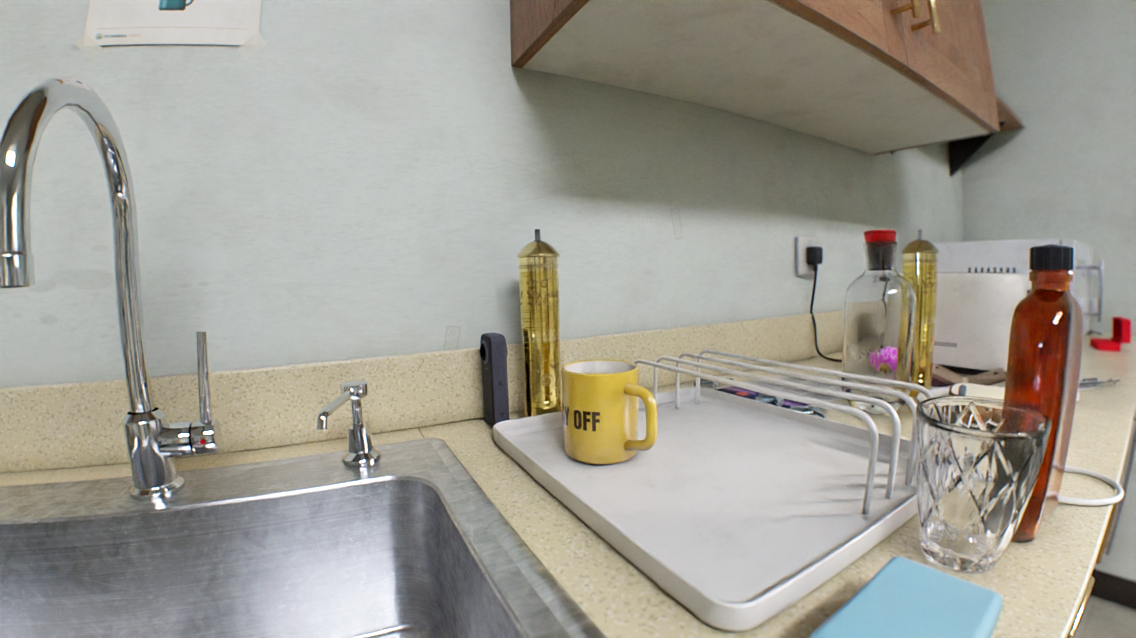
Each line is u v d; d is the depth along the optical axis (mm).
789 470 416
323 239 551
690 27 531
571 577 285
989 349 678
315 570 407
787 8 477
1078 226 1101
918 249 608
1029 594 200
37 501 323
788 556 282
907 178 1208
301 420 535
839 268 1048
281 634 389
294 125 523
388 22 561
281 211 526
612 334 741
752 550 294
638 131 752
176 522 352
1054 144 1133
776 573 266
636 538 322
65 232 412
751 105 801
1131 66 860
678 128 790
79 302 426
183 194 472
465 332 644
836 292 1048
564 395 474
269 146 512
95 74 408
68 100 232
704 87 725
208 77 471
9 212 184
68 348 422
